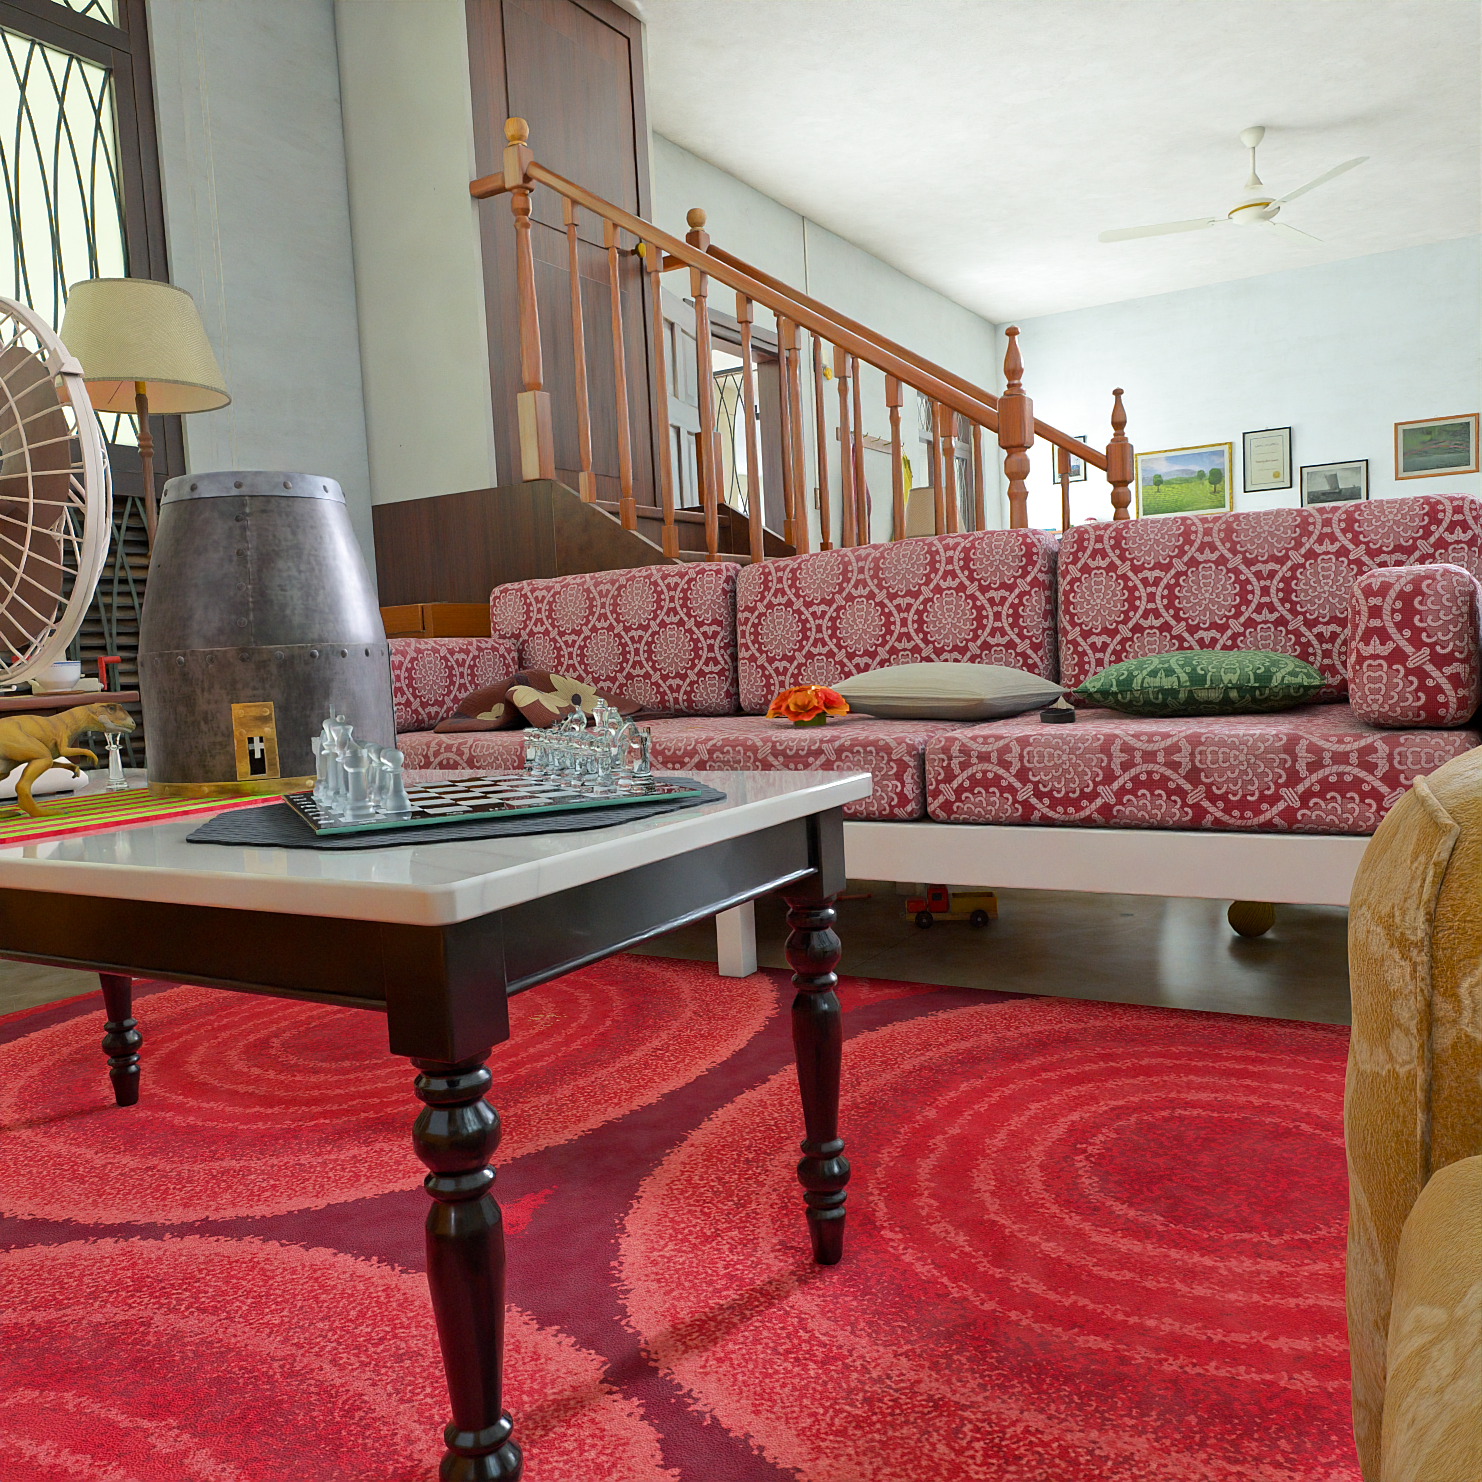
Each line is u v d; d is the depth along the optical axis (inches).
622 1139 57.43
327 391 154.69
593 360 167.30
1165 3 179.66
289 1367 39.99
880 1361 38.61
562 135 161.87
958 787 74.02
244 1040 76.15
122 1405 38.37
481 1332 28.40
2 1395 39.25
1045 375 353.33
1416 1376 14.21
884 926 98.71
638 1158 55.16
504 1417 29.30
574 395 163.84
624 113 173.77
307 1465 35.00
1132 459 148.62
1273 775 64.90
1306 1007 72.41
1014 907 103.15
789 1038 70.99
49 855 33.60
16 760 41.58
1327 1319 39.64
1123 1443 34.11
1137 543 93.67
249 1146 58.95
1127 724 72.63
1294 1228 45.69
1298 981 77.72
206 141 140.29
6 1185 55.83
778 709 86.10
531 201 144.21
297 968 29.86
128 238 133.13
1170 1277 42.70
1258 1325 39.50
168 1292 45.30
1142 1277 42.80
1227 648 90.25
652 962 90.19
